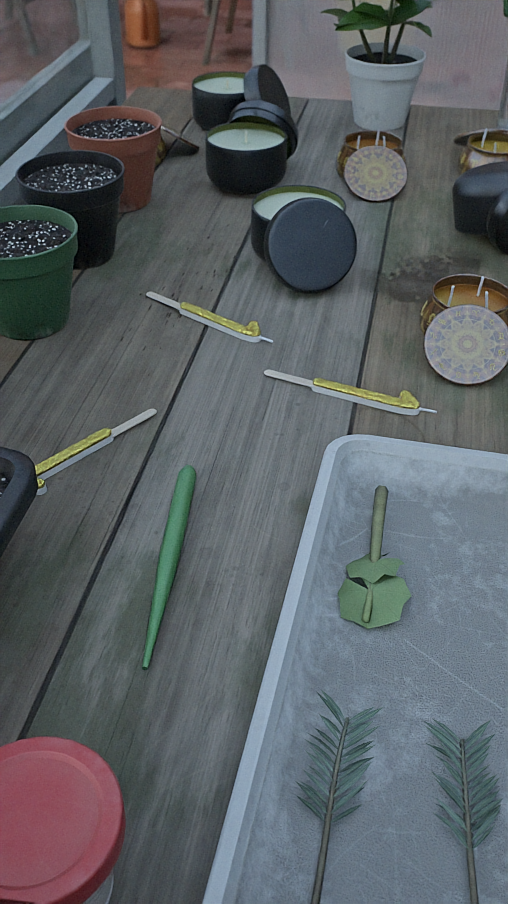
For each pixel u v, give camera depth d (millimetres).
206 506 544
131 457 580
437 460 547
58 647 462
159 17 4489
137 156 824
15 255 655
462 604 482
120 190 748
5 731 424
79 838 328
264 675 420
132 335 694
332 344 684
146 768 409
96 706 434
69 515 538
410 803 394
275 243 719
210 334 695
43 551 515
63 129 1043
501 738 419
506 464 540
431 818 388
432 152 984
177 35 4238
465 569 502
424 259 791
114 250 794
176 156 974
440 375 642
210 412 617
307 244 723
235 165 864
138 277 765
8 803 338
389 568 484
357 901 361
